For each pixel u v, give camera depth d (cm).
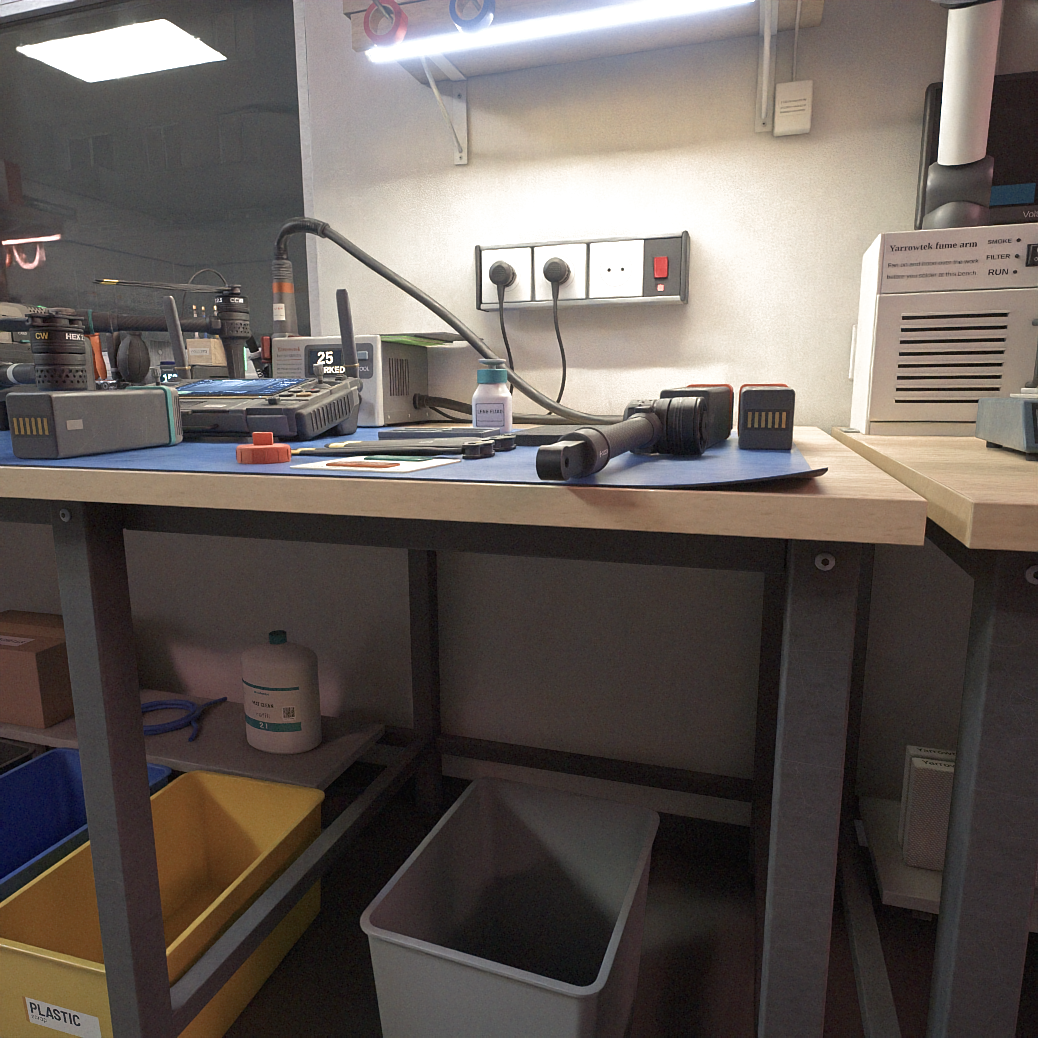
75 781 129.3
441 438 74.6
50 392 62.0
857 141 105.0
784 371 113.2
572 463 44.3
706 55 109.1
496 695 138.3
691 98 110.7
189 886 121.1
